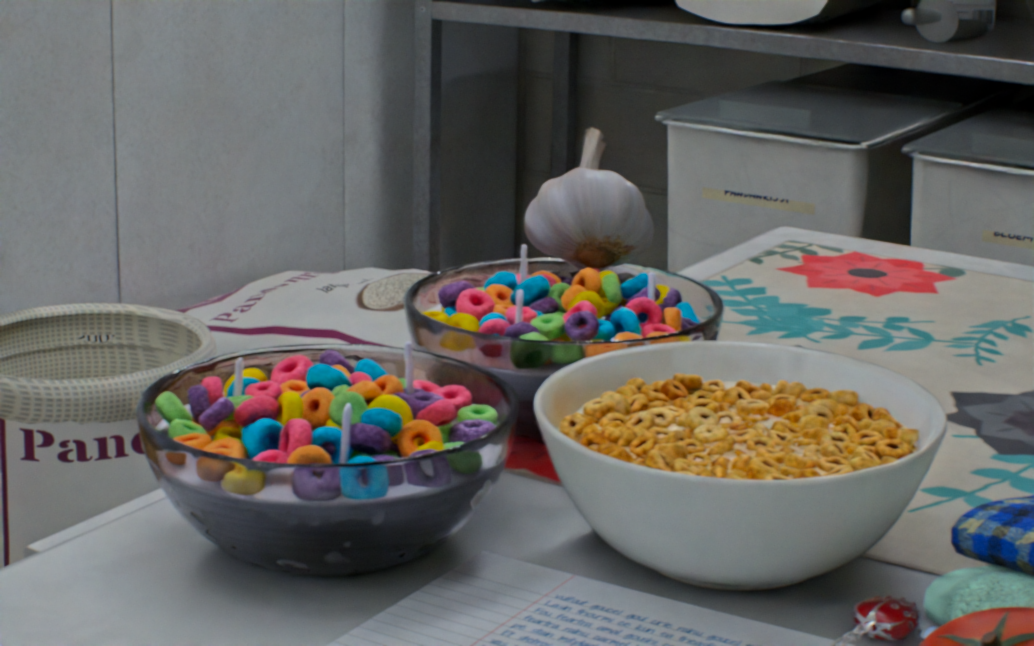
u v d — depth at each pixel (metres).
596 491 0.671
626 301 0.893
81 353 2.198
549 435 0.685
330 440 0.684
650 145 3.552
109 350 2.200
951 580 0.646
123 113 2.727
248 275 3.046
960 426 0.875
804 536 0.652
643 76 3.525
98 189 2.710
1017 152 2.427
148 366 2.195
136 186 2.780
